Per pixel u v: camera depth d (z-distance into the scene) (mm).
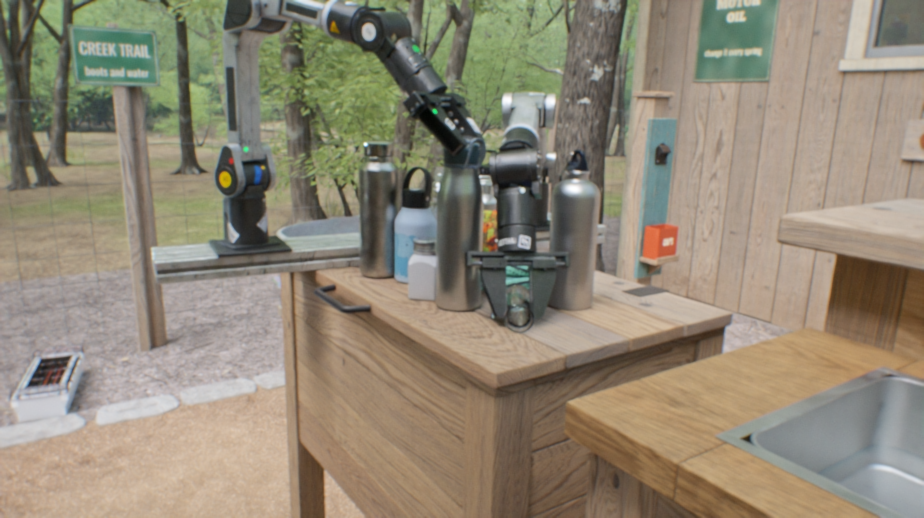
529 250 937
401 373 1020
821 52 3381
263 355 3170
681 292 4285
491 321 963
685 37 4038
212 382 2859
